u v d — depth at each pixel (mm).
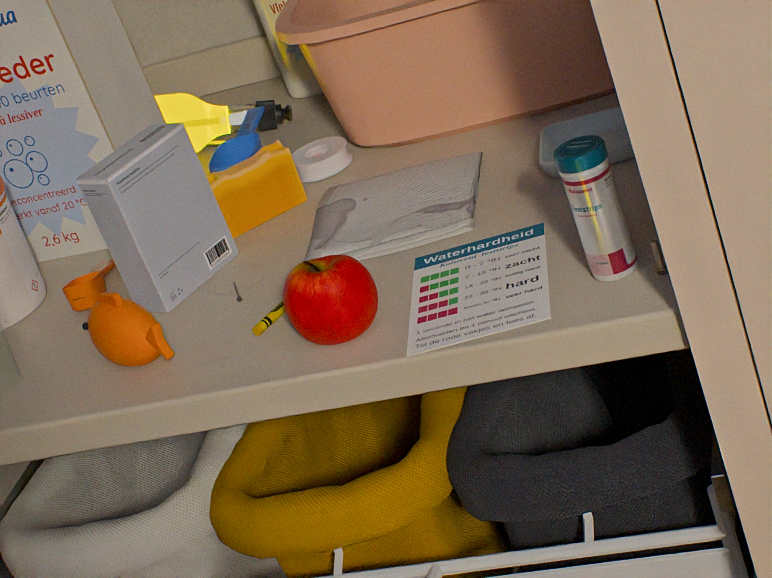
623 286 1083
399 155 1430
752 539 1092
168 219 1294
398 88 1402
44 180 1449
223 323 1247
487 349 1079
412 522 1328
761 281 986
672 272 997
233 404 1151
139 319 1205
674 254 991
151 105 1486
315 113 1606
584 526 1251
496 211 1257
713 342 1018
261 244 1359
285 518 1291
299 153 1466
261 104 1588
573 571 1247
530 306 1101
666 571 1227
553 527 1297
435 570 1274
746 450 1055
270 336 1199
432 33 1365
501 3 1339
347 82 1414
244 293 1283
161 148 1285
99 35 1419
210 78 1769
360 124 1442
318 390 1128
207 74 1767
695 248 985
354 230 1300
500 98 1392
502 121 1412
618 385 1645
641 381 1636
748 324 1004
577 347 1063
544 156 1283
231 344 1210
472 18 1351
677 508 1262
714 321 1009
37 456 1218
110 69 1428
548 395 1440
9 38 1378
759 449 1053
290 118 1577
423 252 1237
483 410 1323
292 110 1638
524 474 1224
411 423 1726
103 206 1267
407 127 1424
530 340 1068
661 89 935
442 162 1359
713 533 1202
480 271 1173
